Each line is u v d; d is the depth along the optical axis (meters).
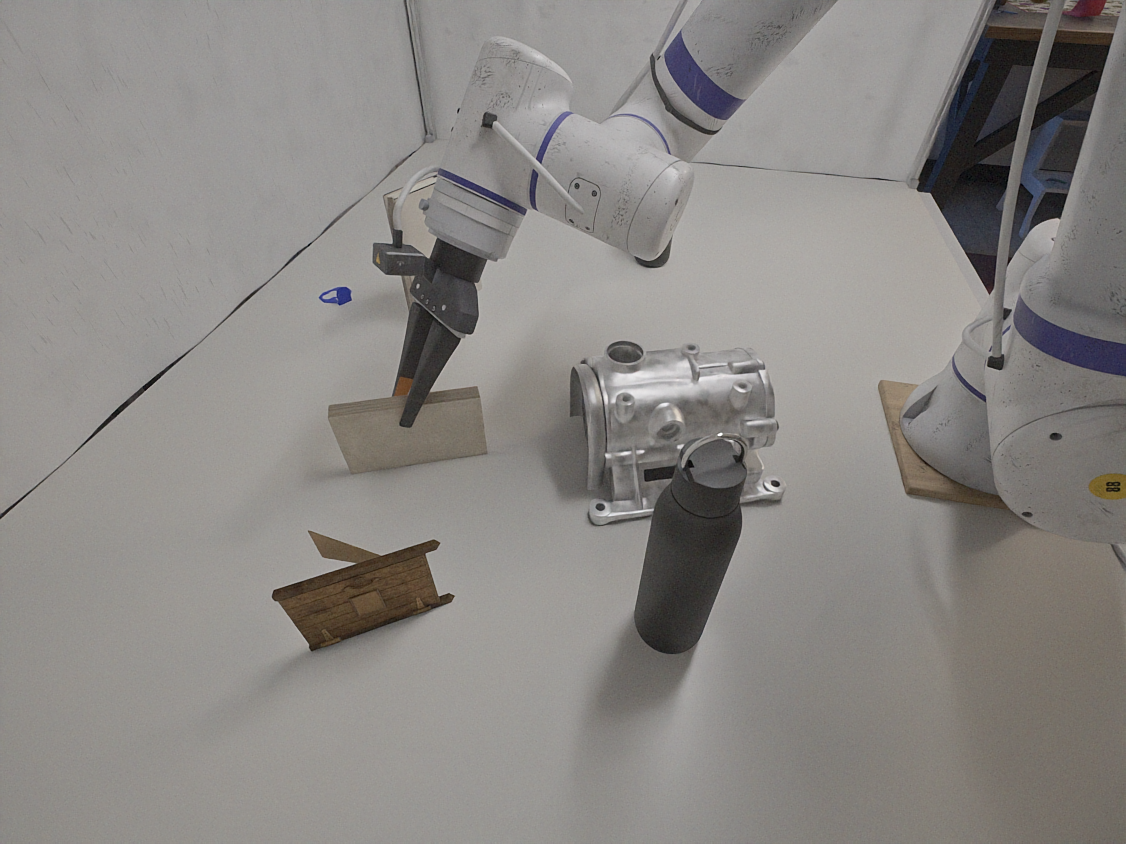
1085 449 0.454
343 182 1.250
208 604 0.600
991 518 0.697
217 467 0.734
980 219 3.016
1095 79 2.201
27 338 0.677
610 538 0.667
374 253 0.587
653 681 0.551
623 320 0.985
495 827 0.466
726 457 0.412
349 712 0.526
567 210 0.560
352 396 0.834
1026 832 0.470
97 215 0.734
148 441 0.764
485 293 1.038
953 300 1.049
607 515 0.669
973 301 1.047
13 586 0.611
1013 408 0.504
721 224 1.254
